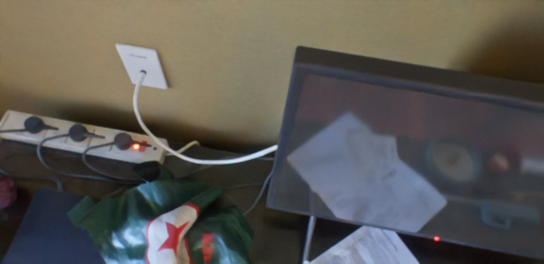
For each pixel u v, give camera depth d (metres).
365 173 0.482
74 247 0.674
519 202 0.473
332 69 0.316
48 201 0.715
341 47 0.551
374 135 0.394
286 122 0.406
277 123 0.784
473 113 0.330
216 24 0.557
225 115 0.796
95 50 0.674
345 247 0.734
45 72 0.778
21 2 0.596
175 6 0.540
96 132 0.803
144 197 0.717
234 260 0.636
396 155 0.424
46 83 0.820
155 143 0.795
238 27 0.554
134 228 0.664
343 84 0.328
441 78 0.314
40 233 0.685
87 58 0.702
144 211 0.694
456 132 0.361
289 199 0.630
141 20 0.580
